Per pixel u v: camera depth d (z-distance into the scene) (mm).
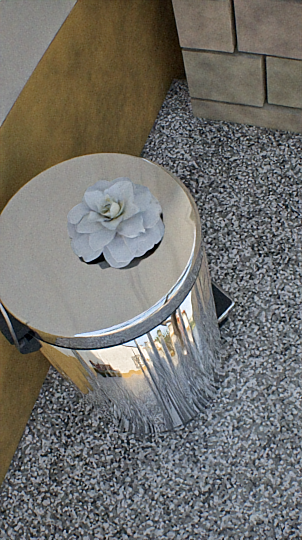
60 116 937
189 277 680
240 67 1144
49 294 689
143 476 975
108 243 690
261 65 1131
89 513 960
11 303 691
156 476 972
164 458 984
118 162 766
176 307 689
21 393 1012
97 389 815
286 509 911
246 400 1006
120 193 701
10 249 727
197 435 993
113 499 965
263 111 1228
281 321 1061
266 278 1105
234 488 941
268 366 1027
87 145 1048
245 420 990
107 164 767
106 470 990
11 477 1010
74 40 921
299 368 1015
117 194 703
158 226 704
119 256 685
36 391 1064
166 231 705
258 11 1016
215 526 918
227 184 1216
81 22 927
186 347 784
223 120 1294
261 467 949
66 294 685
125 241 685
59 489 987
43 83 868
